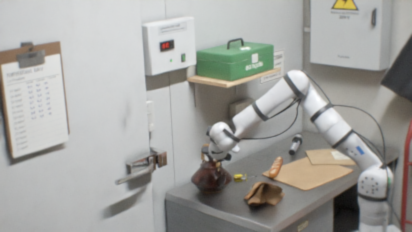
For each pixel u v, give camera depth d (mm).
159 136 2579
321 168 2818
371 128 3126
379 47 2878
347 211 3265
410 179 3049
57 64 2019
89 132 2188
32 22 1946
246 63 2588
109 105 2237
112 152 2284
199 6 2633
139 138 2375
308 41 3254
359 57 2959
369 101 3098
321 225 2604
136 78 2314
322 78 3250
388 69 2803
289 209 2423
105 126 2239
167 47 2433
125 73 2269
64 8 2027
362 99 3122
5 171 1960
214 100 2807
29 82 1951
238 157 3012
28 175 2027
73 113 2122
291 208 2431
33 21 1949
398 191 3108
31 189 2044
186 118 2686
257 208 2442
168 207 2642
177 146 2671
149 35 2365
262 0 2953
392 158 2985
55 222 2140
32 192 2049
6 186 1972
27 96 1954
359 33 2929
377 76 3037
